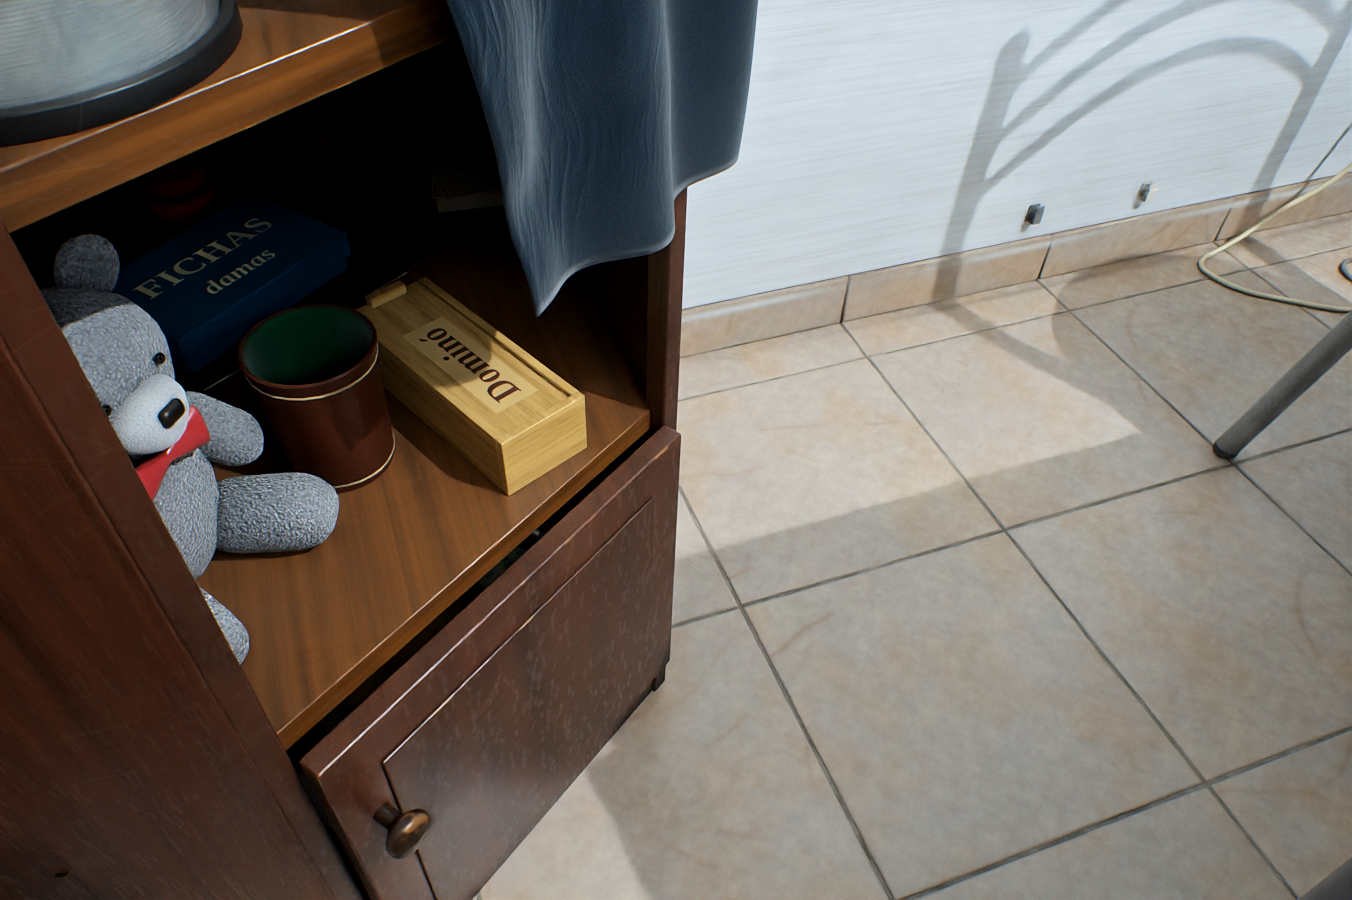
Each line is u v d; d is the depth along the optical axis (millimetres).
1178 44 1167
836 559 1020
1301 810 836
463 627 538
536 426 581
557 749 715
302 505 539
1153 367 1244
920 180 1178
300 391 531
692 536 1038
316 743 526
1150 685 920
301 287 719
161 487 483
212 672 406
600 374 681
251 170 866
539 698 646
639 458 630
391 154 889
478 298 740
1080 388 1214
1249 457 1134
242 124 321
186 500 500
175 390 447
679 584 994
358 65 346
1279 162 1379
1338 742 881
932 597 987
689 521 1053
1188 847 812
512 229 408
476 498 599
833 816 827
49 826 436
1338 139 1388
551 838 810
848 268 1239
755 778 849
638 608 720
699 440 1140
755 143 1062
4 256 265
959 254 1283
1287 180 1413
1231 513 1072
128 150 295
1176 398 1203
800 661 933
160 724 413
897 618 969
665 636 806
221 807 472
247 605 541
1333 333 966
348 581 554
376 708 503
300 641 526
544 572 575
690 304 1191
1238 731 887
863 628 960
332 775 486
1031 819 827
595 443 634
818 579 1001
